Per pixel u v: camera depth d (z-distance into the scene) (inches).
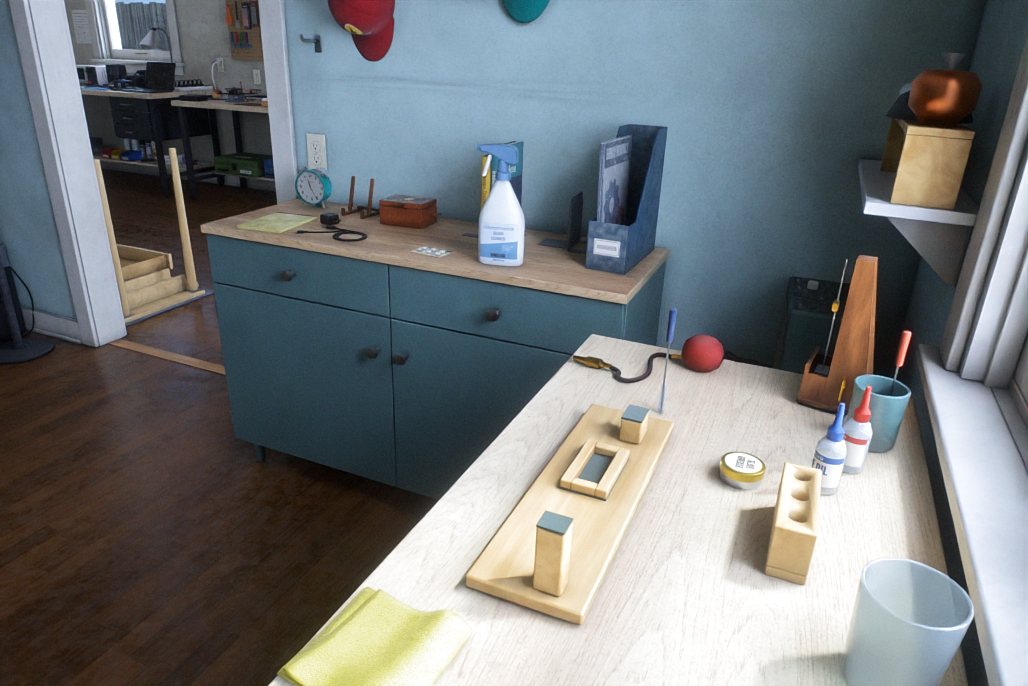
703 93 65.34
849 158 62.30
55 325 118.48
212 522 75.36
